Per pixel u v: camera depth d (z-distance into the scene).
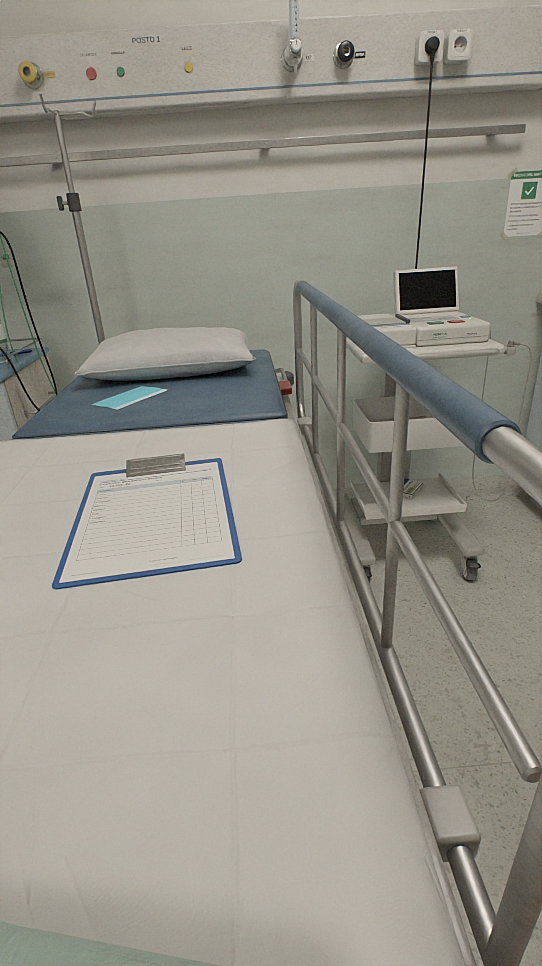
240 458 0.894
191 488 0.791
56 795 0.366
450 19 1.507
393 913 0.288
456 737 1.279
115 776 0.376
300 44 1.415
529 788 1.152
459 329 1.513
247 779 0.368
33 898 0.308
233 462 0.881
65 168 1.497
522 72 1.574
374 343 0.531
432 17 1.503
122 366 1.359
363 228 1.832
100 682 0.458
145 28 1.481
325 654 0.469
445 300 1.712
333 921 0.288
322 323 1.979
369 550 1.799
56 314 1.911
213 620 0.523
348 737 0.391
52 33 1.476
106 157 1.649
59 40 1.482
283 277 1.894
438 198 1.800
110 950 0.234
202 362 1.370
